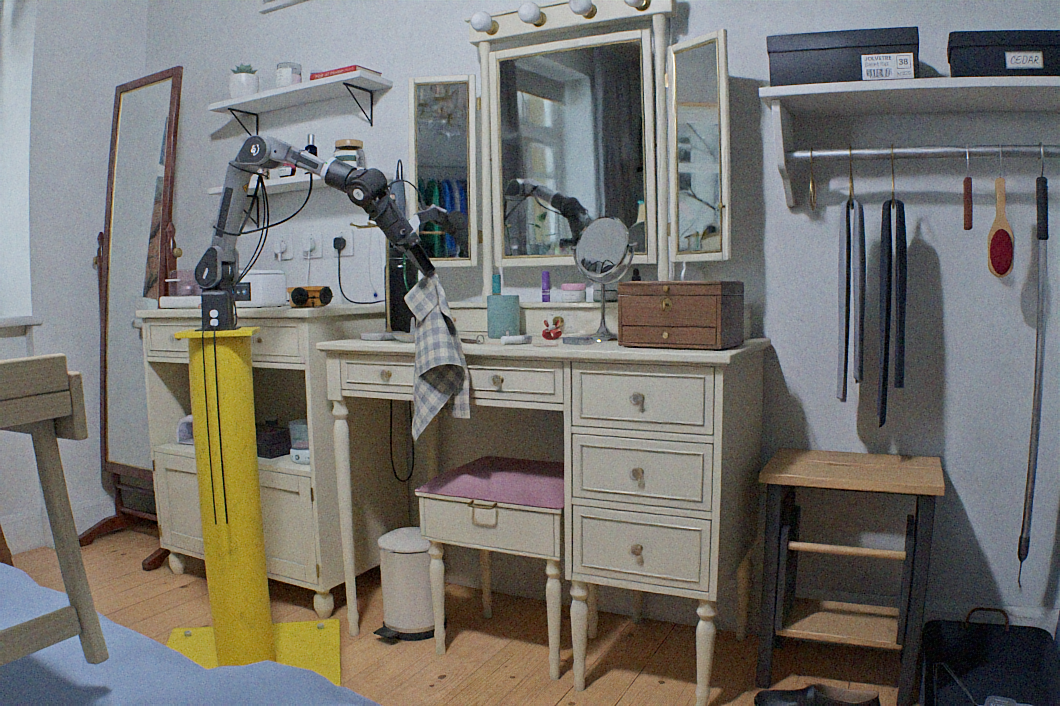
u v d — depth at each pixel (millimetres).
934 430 1679
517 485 1704
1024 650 1574
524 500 1671
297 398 2489
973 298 1615
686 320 1499
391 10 2226
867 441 1751
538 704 1593
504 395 1644
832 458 1678
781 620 1586
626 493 1537
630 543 1548
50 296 2474
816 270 1769
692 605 1965
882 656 1722
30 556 2377
